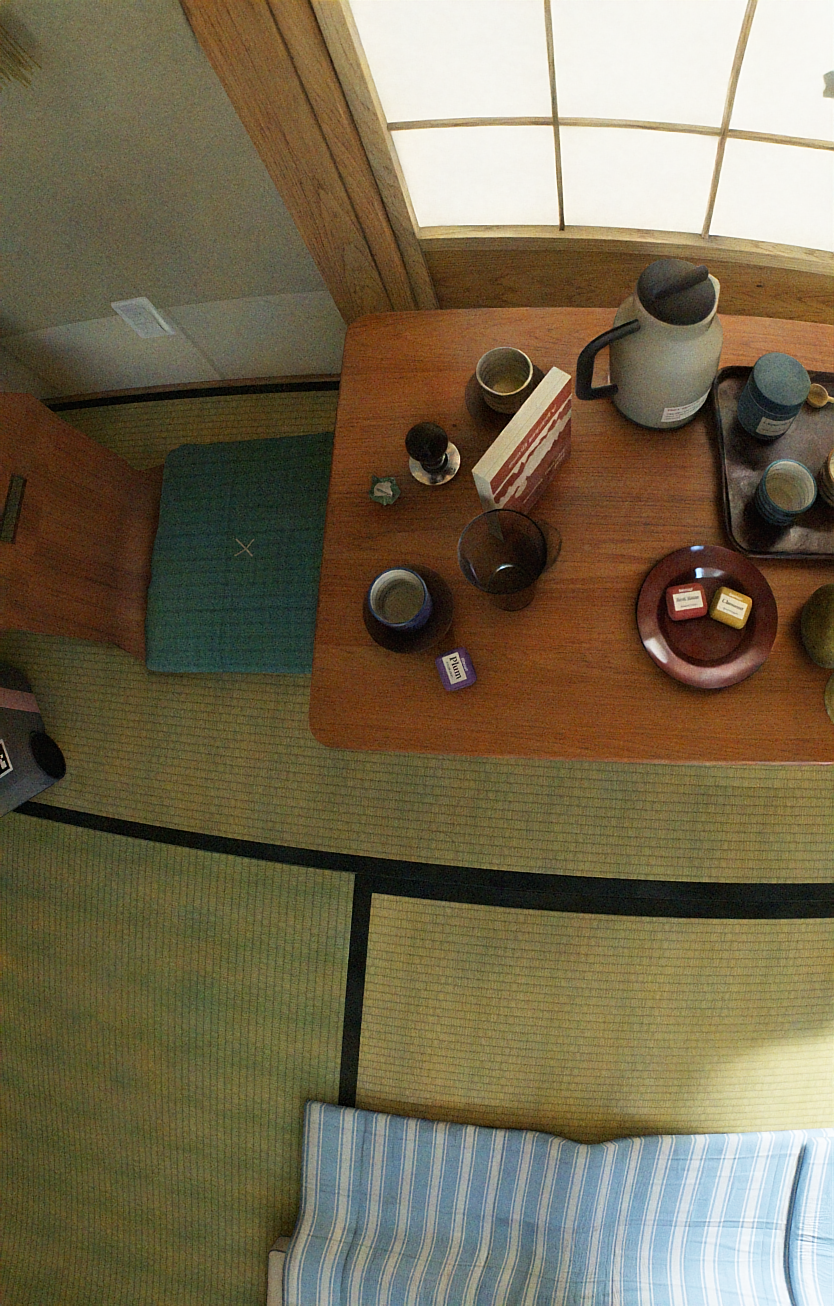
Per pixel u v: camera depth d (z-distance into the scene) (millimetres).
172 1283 1114
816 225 822
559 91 684
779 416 803
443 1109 1110
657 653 844
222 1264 1107
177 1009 1215
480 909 1162
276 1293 1013
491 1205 1033
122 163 770
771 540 852
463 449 944
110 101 658
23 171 759
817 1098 998
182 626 1254
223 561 1262
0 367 1319
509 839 1174
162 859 1266
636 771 1158
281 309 1140
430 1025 1141
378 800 1220
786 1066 1023
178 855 1262
